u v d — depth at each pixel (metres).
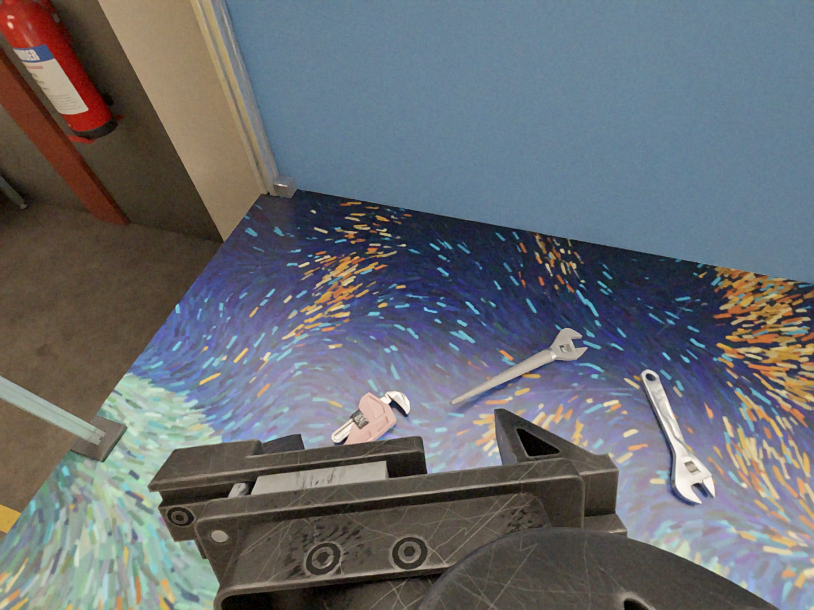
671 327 0.740
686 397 0.664
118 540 0.570
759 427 0.632
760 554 0.537
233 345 0.747
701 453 0.613
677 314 0.756
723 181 0.684
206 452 0.137
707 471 0.585
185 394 0.694
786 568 0.527
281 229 0.918
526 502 0.104
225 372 0.716
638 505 0.575
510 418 0.172
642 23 0.552
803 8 0.494
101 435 0.639
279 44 0.725
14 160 1.972
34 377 1.607
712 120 0.618
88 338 1.705
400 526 0.103
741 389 0.668
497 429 0.178
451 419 0.655
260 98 0.825
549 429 0.641
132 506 0.595
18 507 1.333
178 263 1.933
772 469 0.596
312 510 0.109
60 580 0.544
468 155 0.788
